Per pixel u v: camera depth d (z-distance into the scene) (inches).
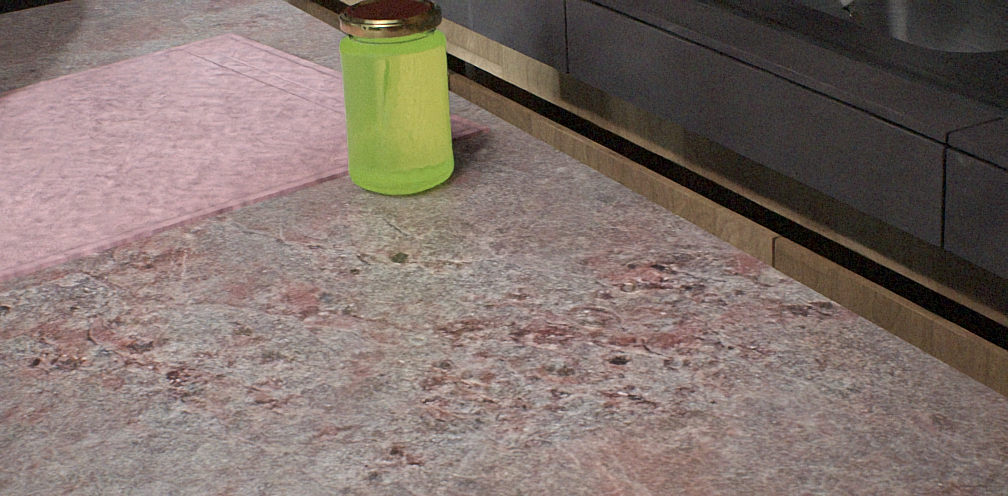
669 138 63.41
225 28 72.53
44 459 42.78
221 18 73.78
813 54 56.24
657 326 47.52
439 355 46.68
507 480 41.09
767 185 59.30
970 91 52.23
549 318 48.24
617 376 45.21
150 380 46.16
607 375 45.28
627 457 41.72
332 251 52.74
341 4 86.74
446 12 72.10
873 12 78.94
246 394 45.28
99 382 46.18
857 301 56.68
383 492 40.88
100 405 45.08
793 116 55.34
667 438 42.39
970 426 42.04
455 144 59.84
